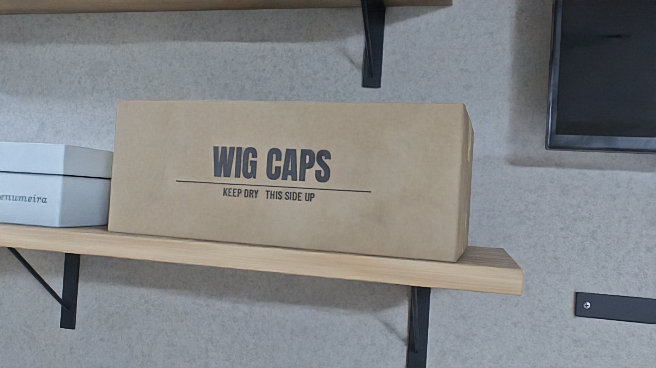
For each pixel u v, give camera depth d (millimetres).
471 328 722
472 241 725
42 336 871
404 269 496
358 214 523
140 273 835
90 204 658
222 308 803
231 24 814
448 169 501
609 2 630
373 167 521
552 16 658
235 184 559
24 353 877
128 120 598
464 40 736
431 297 735
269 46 799
